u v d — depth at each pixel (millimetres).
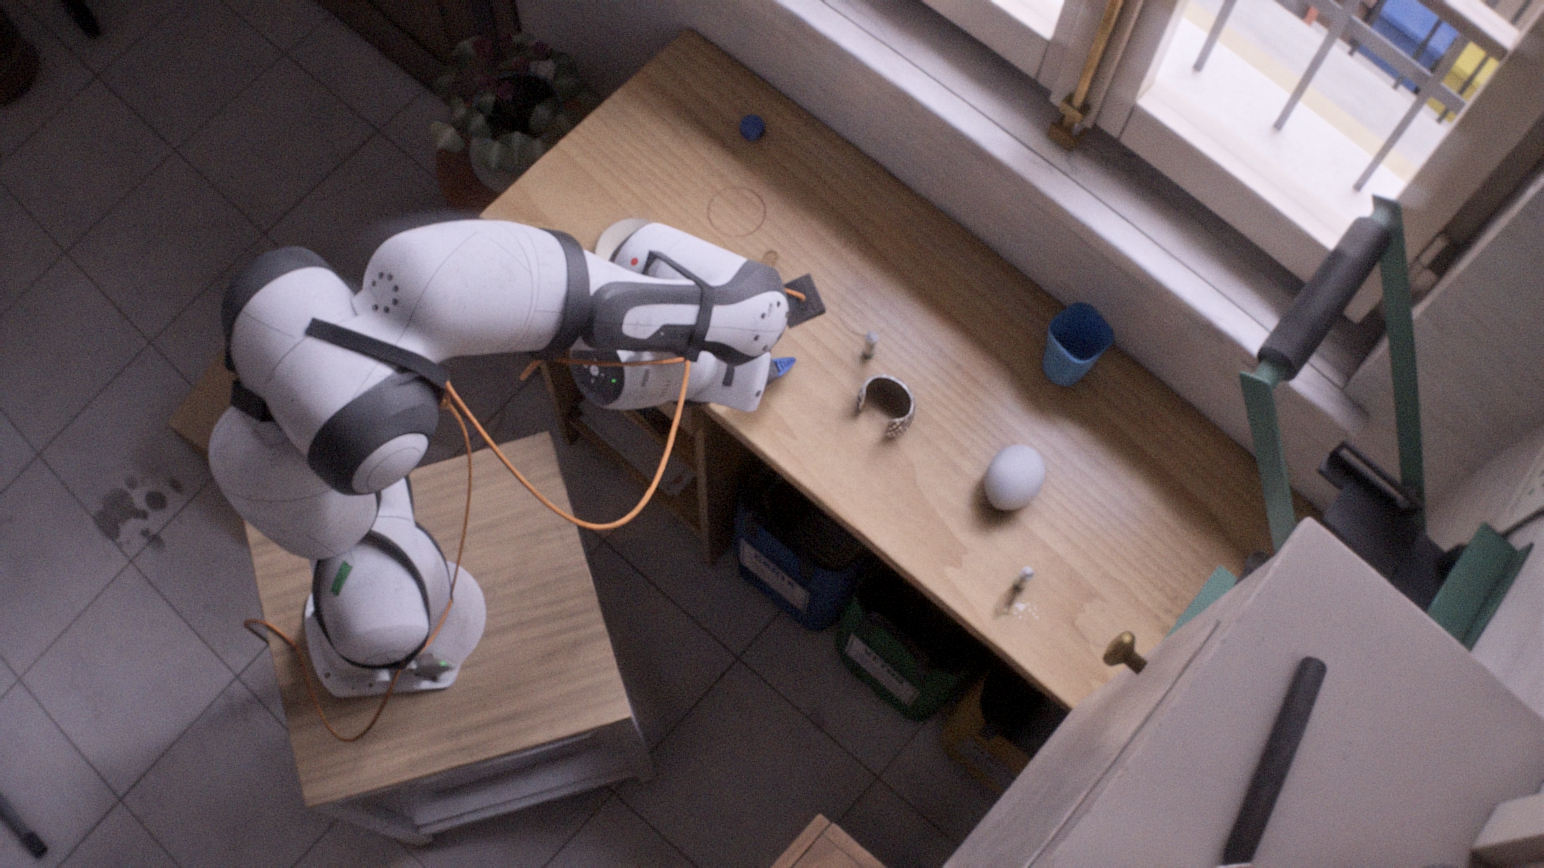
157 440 2446
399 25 2531
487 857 2200
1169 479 1568
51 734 2252
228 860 2187
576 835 2215
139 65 2740
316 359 1024
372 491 1061
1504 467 1184
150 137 2676
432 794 2089
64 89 2722
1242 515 1553
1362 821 634
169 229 2600
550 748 2019
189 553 2372
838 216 1681
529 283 1113
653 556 2381
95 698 2277
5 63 2620
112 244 2589
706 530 2177
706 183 1696
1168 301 1416
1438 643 665
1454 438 1274
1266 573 681
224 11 2787
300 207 2615
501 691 1646
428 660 1607
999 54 1462
